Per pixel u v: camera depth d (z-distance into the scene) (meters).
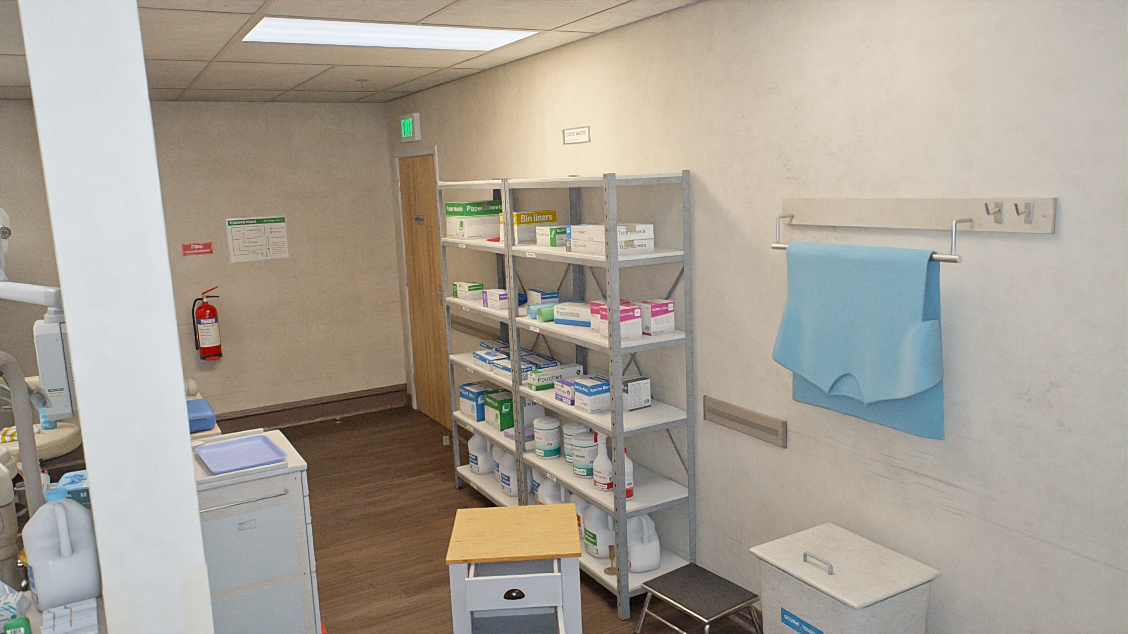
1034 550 2.235
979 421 2.331
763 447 3.125
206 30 3.303
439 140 5.591
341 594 3.727
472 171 5.175
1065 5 2.004
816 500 2.917
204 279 5.999
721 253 3.203
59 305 2.958
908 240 2.462
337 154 6.353
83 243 1.191
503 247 3.980
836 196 2.679
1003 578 2.325
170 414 1.275
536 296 4.192
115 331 1.225
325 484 5.108
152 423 1.264
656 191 3.523
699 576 3.260
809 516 2.957
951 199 2.305
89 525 2.008
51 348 2.917
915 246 2.444
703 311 3.342
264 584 2.939
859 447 2.719
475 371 4.472
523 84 4.452
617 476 3.301
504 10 3.146
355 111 6.381
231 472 2.832
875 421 2.565
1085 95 1.988
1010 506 2.280
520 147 4.569
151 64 4.113
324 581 3.857
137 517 1.270
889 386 2.436
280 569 2.959
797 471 2.982
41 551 1.935
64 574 1.934
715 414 3.323
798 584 2.467
